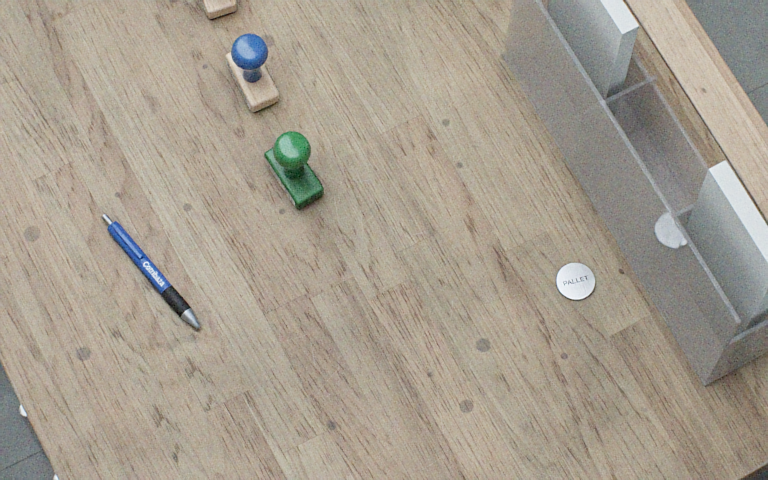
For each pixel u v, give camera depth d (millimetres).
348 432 1721
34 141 1812
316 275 1771
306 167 1785
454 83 1838
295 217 1790
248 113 1825
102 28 1853
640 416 1729
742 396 1737
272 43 1850
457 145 1816
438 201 1797
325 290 1766
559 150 1816
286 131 1819
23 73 1836
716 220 1617
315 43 1850
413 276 1772
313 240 1782
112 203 1792
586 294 1765
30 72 1837
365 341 1750
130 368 1738
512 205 1797
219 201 1794
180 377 1736
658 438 1723
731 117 1830
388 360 1744
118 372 1737
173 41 1849
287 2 1865
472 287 1769
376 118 1825
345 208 1793
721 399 1736
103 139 1814
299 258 1776
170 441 1716
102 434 1717
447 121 1825
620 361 1747
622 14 1626
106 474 1705
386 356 1746
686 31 1861
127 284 1765
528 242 1784
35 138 1814
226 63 1842
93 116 1822
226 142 1814
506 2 1868
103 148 1811
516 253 1781
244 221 1788
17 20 1856
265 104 1815
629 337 1755
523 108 1830
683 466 1714
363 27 1857
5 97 1828
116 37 1850
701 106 1834
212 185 1800
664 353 1750
